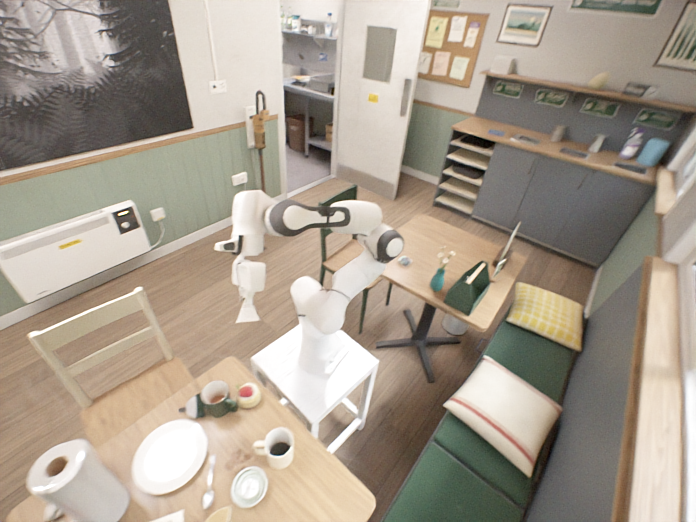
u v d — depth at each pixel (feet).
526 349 5.596
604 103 9.422
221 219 10.288
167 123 7.744
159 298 7.971
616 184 8.630
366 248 3.977
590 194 9.105
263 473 2.990
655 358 3.500
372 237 3.749
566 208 9.646
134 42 6.557
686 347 3.581
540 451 4.286
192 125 8.233
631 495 2.462
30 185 6.295
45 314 7.348
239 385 3.739
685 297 4.252
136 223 7.870
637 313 4.357
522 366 5.318
